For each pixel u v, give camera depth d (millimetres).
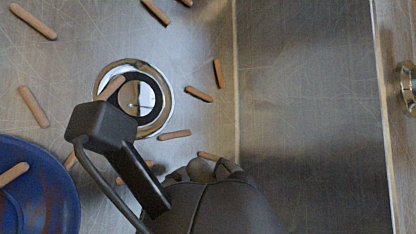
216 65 306
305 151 236
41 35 211
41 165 187
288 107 257
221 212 101
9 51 198
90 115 92
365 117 194
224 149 305
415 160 204
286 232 114
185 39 293
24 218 185
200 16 309
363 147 194
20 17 201
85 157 80
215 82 310
